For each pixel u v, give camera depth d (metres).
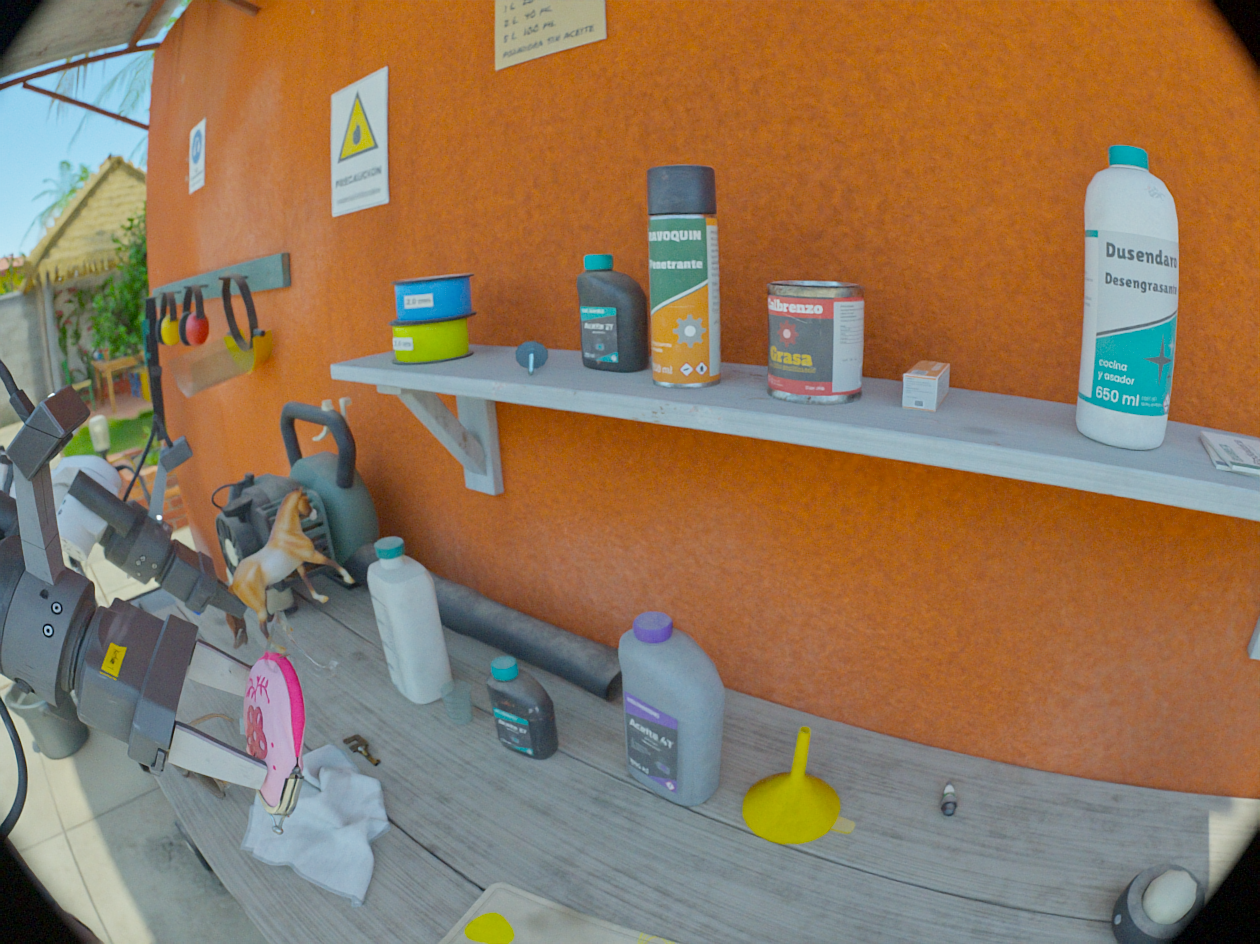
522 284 0.918
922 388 0.522
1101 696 0.570
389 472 1.248
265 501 1.011
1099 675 0.569
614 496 0.919
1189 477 0.337
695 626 0.895
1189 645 0.493
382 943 0.463
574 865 0.586
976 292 0.575
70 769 1.439
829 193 0.637
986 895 0.470
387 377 0.827
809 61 0.600
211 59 1.446
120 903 1.006
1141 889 0.361
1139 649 0.534
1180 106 0.380
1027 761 0.640
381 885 0.538
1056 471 0.400
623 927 0.502
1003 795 0.602
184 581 0.670
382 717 0.821
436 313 0.832
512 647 0.906
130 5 1.391
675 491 0.856
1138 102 0.409
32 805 1.205
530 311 0.922
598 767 0.741
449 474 1.129
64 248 5.672
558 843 0.617
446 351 0.860
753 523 0.800
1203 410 0.451
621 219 0.795
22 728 1.540
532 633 0.898
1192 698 0.493
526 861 0.590
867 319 0.653
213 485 2.038
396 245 1.066
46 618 0.246
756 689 0.861
